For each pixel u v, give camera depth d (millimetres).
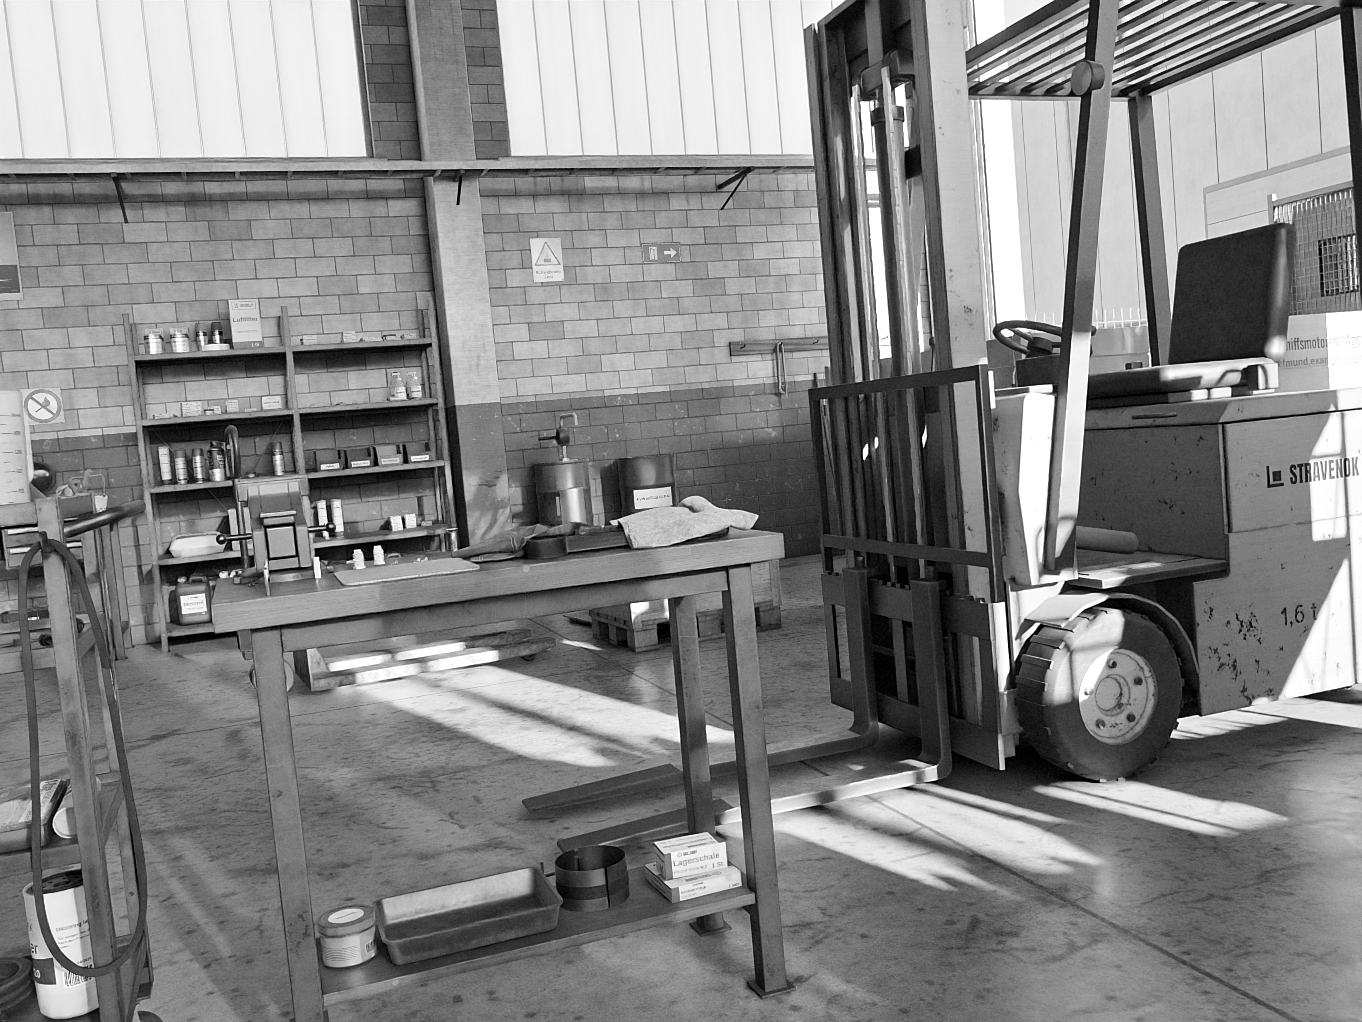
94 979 1884
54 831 1860
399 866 3015
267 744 1854
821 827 3023
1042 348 3471
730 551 2069
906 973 2199
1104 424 3696
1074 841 2774
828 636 3914
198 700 5459
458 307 7738
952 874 2644
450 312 7721
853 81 3476
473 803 3494
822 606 6553
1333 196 8386
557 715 4518
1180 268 4028
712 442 8756
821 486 3894
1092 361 5861
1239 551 3275
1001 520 3214
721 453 8784
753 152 8899
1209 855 2621
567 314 8348
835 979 2200
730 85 8818
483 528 7842
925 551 3320
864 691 3640
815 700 4387
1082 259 3109
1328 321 6382
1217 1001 2000
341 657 5779
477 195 7756
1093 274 3122
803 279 8966
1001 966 2193
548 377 8316
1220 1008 1977
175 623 7407
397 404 7462
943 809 3076
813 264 8990
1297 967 2091
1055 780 3227
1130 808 2959
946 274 3108
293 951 1878
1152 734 3192
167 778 4101
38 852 1683
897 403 3455
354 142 7912
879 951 2299
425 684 5355
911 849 2816
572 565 1972
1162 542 3497
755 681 2137
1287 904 2343
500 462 7867
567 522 2255
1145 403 3641
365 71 7856
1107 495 3698
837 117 3662
